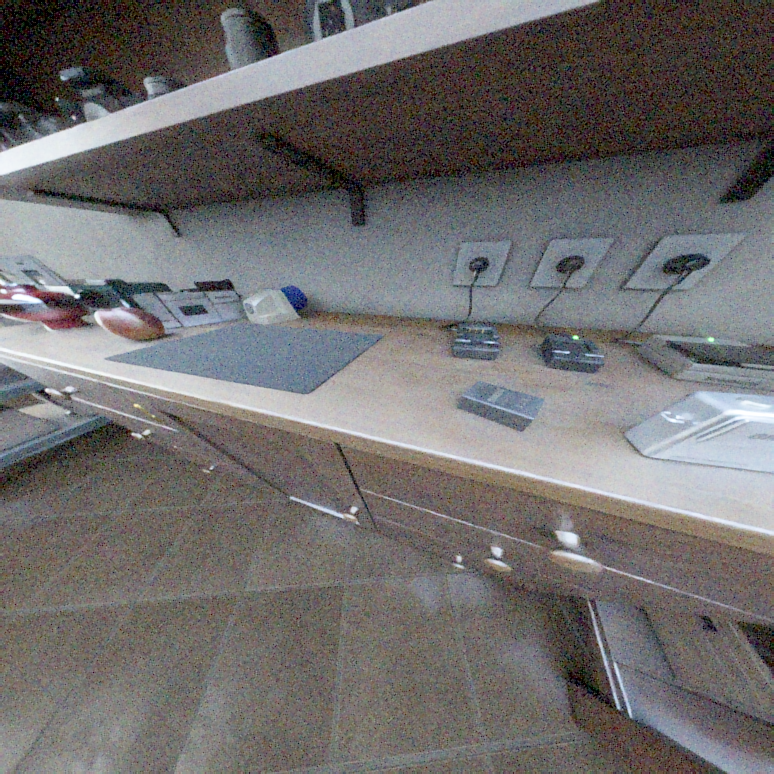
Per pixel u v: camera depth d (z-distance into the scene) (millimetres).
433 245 382
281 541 716
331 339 349
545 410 182
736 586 157
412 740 416
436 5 116
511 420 157
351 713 442
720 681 341
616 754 349
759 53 130
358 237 410
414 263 414
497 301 419
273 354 293
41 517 792
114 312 315
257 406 190
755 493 116
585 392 206
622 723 354
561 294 378
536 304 402
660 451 130
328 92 157
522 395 171
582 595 378
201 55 293
